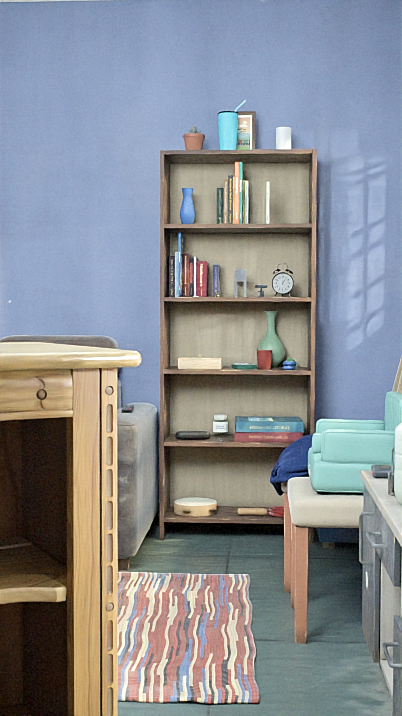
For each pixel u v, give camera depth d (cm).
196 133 423.4
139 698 249.4
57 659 129.8
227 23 441.3
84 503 116.6
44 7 446.2
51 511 130.7
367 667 274.3
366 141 439.8
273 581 361.3
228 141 421.9
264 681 263.7
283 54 440.4
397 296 442.3
